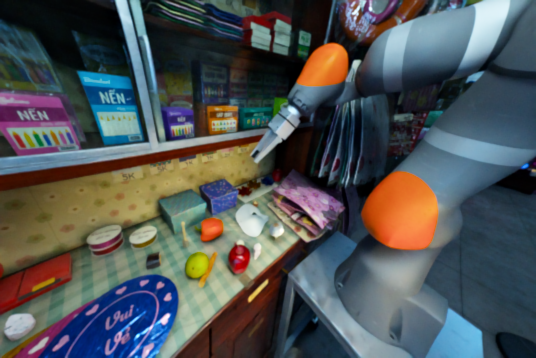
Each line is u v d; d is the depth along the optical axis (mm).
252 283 574
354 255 617
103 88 452
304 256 792
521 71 285
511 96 300
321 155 834
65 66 499
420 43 358
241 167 1053
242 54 716
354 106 700
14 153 409
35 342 450
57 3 420
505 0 339
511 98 301
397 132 1315
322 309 596
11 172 344
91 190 615
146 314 477
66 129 421
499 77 303
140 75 407
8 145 441
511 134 322
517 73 288
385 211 440
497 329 1386
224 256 647
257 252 640
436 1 695
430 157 398
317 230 743
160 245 668
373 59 411
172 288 531
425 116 1400
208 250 663
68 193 583
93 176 605
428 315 498
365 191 1791
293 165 1153
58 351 431
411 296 520
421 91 1269
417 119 1439
